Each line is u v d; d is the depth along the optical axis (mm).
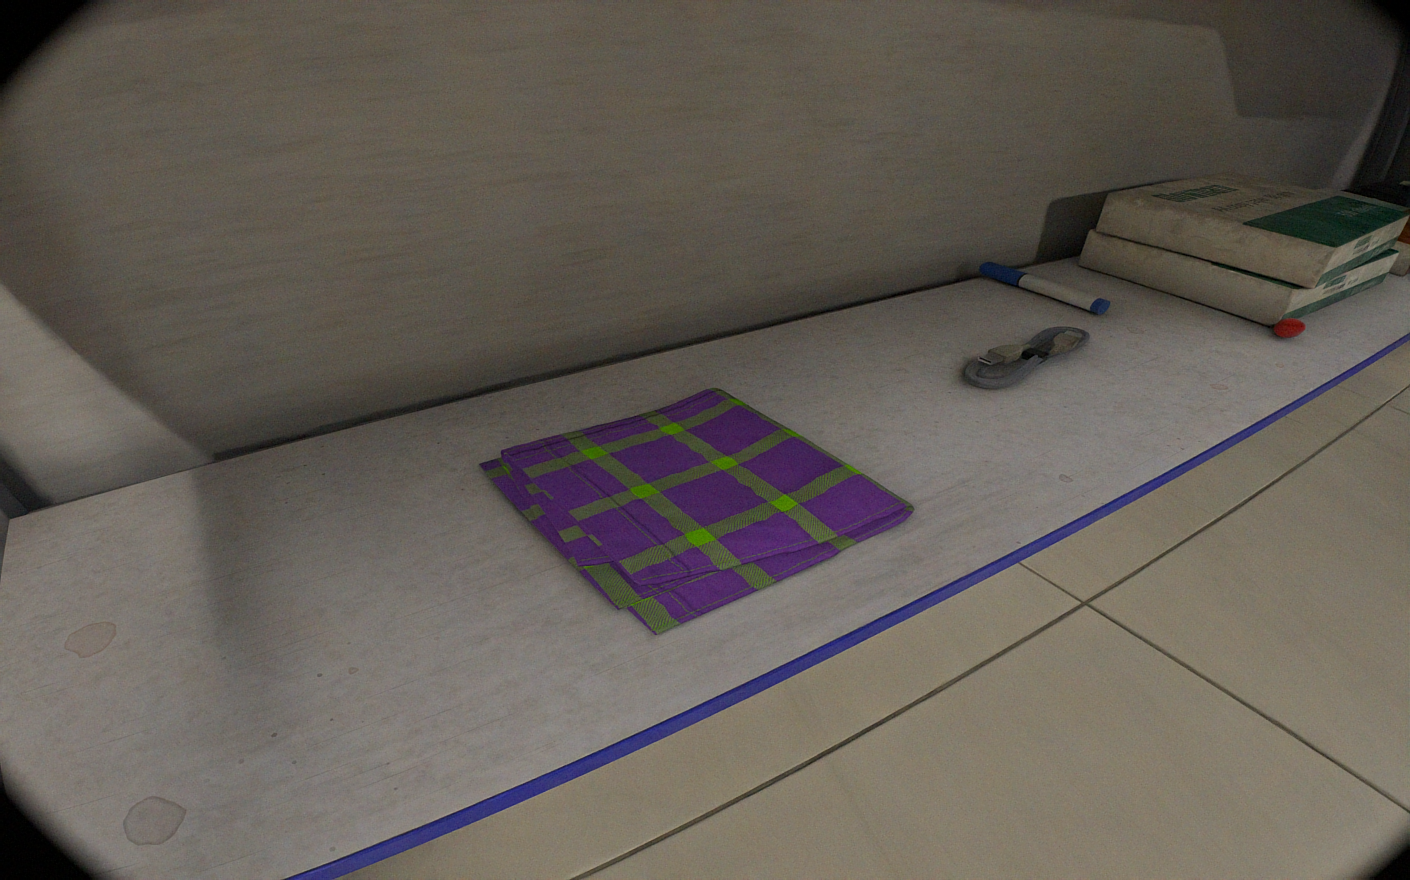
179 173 348
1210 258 632
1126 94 710
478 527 371
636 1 413
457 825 239
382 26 353
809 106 528
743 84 488
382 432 452
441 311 483
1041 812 372
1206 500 621
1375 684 436
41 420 383
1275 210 646
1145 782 385
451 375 519
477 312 498
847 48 510
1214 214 616
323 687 280
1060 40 612
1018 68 609
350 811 233
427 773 248
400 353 487
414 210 430
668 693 283
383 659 294
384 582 335
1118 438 450
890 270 696
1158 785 383
